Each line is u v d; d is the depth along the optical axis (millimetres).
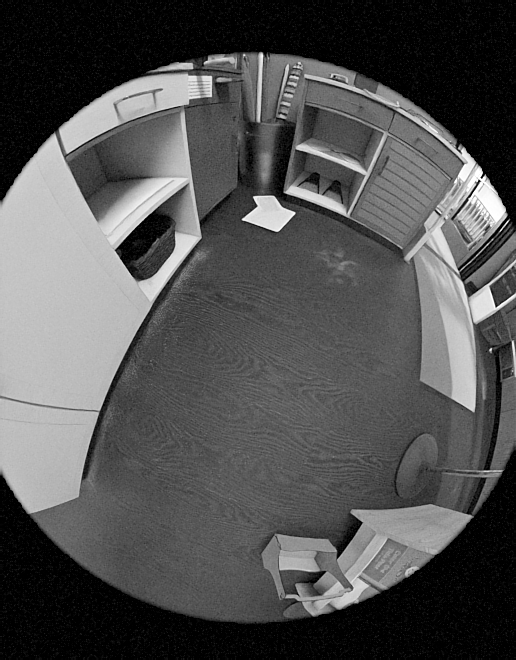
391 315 818
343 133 685
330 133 729
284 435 621
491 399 674
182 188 528
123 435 571
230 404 648
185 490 526
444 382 705
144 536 412
